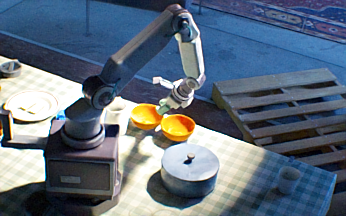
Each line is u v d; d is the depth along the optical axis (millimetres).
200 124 3457
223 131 3419
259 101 3496
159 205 1827
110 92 1645
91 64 3905
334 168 3218
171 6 1679
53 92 2280
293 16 4733
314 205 1875
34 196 1812
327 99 3780
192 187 1834
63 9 4533
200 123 3465
